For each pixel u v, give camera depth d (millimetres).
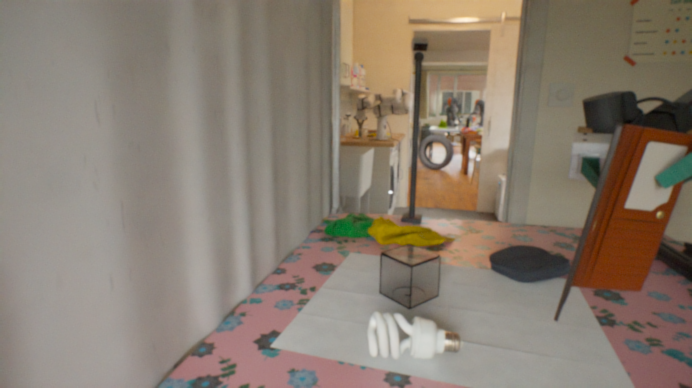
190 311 552
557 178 1496
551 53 1418
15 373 321
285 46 828
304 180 982
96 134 376
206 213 567
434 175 7331
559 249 968
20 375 325
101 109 380
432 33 7534
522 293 735
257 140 721
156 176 466
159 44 461
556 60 1419
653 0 1327
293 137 900
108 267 398
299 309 666
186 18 502
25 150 317
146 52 439
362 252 927
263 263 774
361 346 566
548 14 1396
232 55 615
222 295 623
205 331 585
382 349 516
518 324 630
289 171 892
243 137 659
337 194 1249
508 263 800
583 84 1418
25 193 319
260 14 701
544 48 1419
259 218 747
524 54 1435
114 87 394
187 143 521
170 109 487
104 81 381
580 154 575
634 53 1368
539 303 698
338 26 1149
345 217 1132
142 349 451
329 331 602
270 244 794
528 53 1422
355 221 1107
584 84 1417
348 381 494
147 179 450
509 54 4392
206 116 554
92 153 373
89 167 371
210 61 559
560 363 535
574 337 597
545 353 557
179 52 496
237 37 624
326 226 1044
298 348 559
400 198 5005
